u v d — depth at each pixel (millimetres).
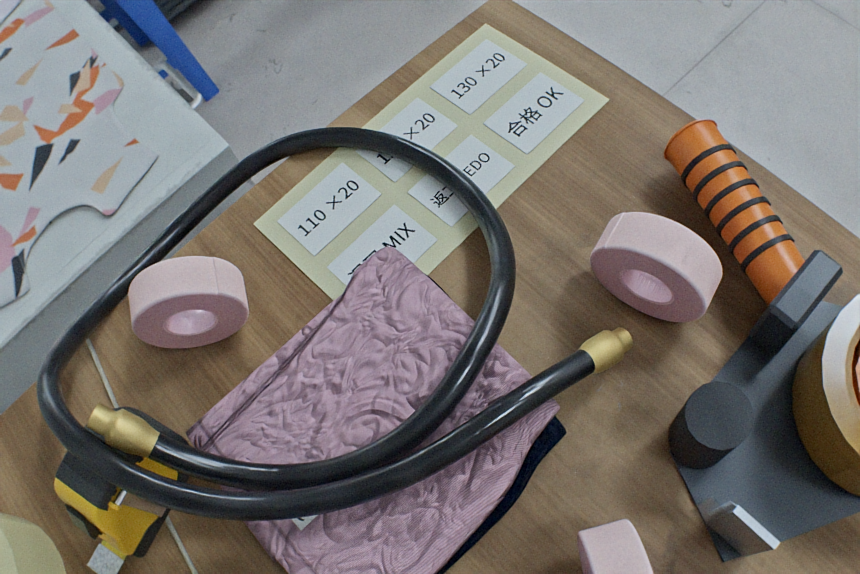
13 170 602
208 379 426
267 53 1637
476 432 334
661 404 385
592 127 468
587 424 386
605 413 388
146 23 1357
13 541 352
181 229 485
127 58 644
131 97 620
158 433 336
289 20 1676
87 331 423
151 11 1349
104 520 334
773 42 1473
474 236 444
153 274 381
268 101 1570
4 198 589
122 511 347
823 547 340
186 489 319
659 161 451
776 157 1349
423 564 340
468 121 481
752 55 1464
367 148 471
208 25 1712
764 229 374
